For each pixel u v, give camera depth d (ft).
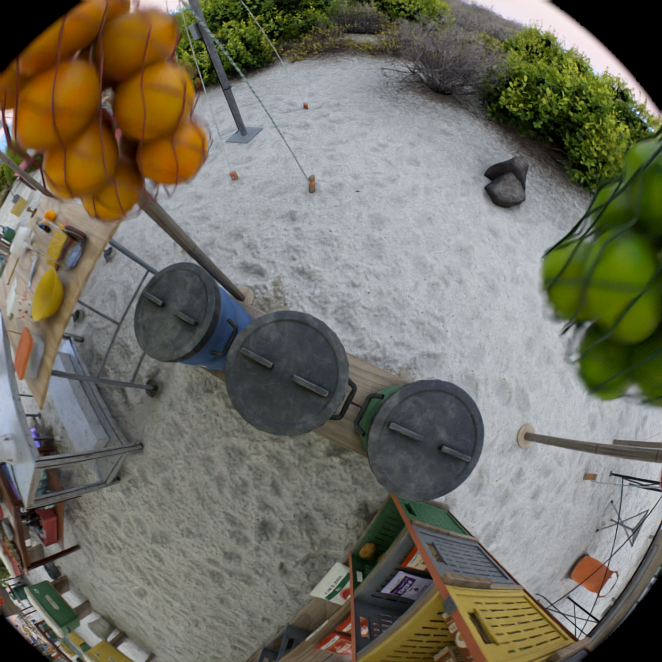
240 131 5.167
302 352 2.148
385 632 1.111
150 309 2.382
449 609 0.848
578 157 3.194
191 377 4.150
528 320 3.790
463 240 4.198
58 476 3.996
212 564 3.425
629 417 2.929
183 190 5.101
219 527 3.590
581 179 3.506
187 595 3.246
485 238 4.172
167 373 4.208
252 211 4.704
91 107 0.221
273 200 4.713
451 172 4.555
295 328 2.193
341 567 2.864
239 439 3.880
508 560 2.862
